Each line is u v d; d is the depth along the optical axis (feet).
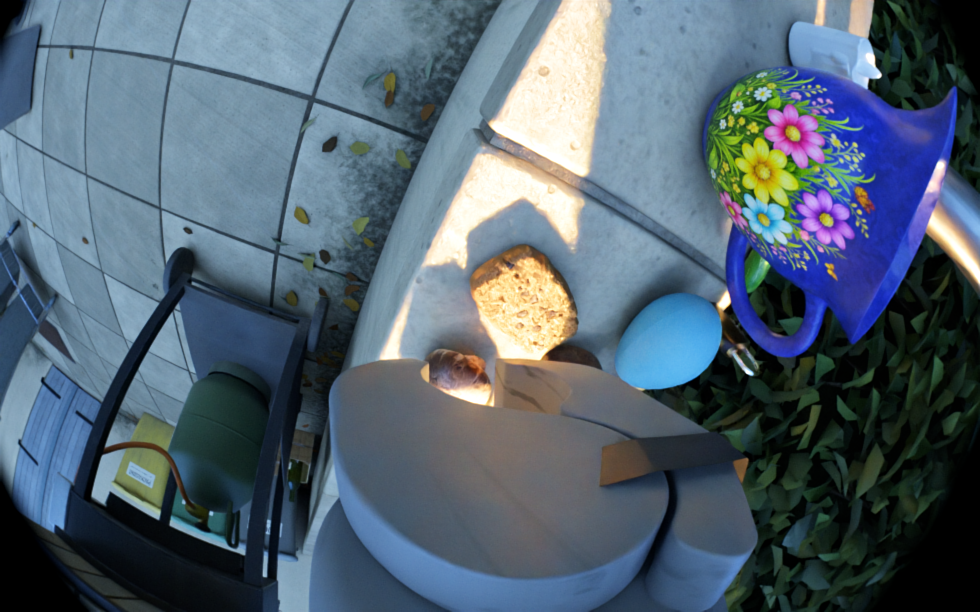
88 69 0.955
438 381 0.577
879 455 0.341
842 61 0.230
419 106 2.000
